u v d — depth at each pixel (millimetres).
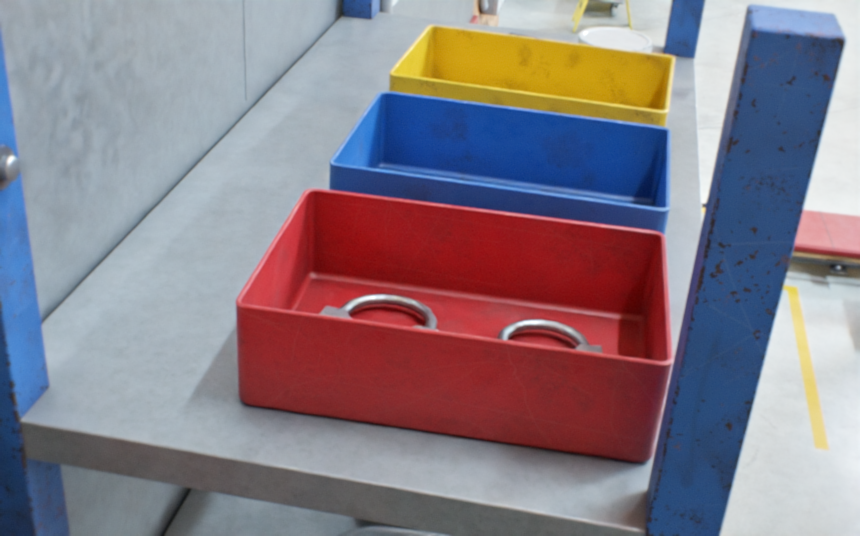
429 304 799
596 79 1148
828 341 3619
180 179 971
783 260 512
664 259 731
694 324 538
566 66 1149
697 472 580
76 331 745
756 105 480
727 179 499
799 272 4028
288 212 921
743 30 495
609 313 802
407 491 627
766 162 491
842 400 3326
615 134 954
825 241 3976
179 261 837
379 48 1315
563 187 986
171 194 936
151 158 902
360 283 819
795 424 3203
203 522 1071
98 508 902
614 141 957
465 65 1173
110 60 803
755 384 547
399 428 674
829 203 4579
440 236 794
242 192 948
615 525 611
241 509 1090
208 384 701
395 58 1287
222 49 1026
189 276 818
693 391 556
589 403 642
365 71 1240
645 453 653
